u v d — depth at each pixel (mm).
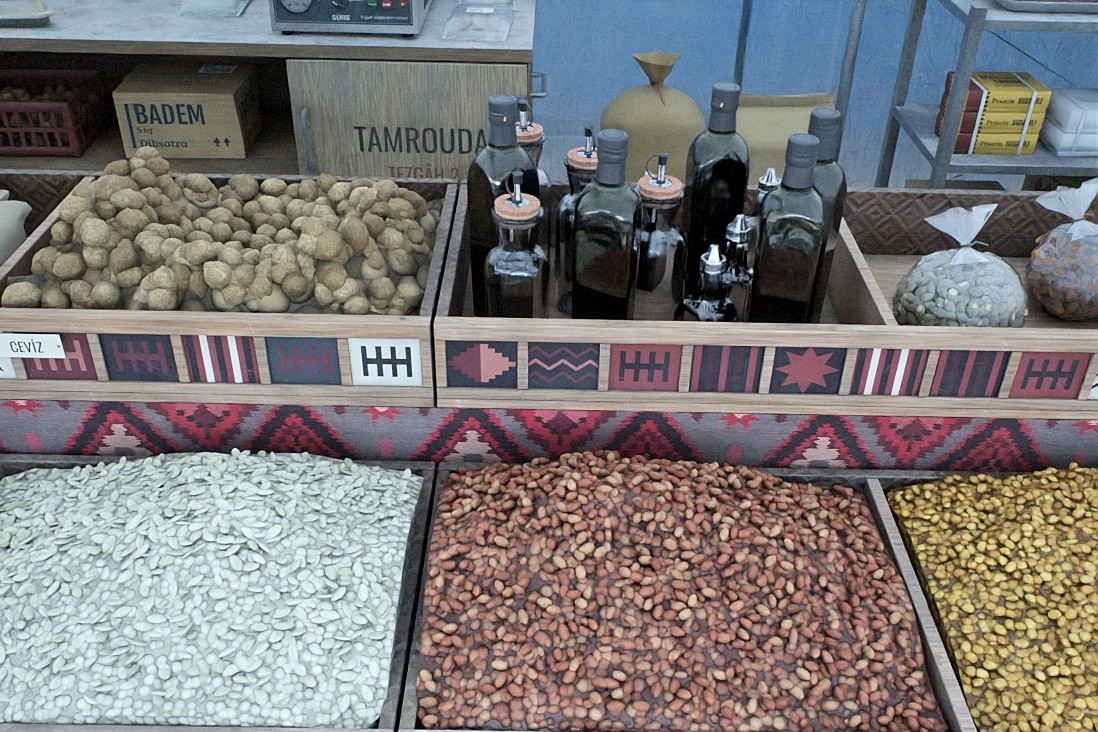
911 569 1092
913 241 1491
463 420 1200
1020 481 1179
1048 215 1468
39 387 1174
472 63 2667
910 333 1136
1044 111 2940
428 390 1176
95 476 1144
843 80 3502
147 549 983
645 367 1165
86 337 1144
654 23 3503
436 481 1233
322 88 2698
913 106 3328
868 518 1165
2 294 1198
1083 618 989
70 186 1444
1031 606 1012
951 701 953
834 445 1220
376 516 1072
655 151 3070
